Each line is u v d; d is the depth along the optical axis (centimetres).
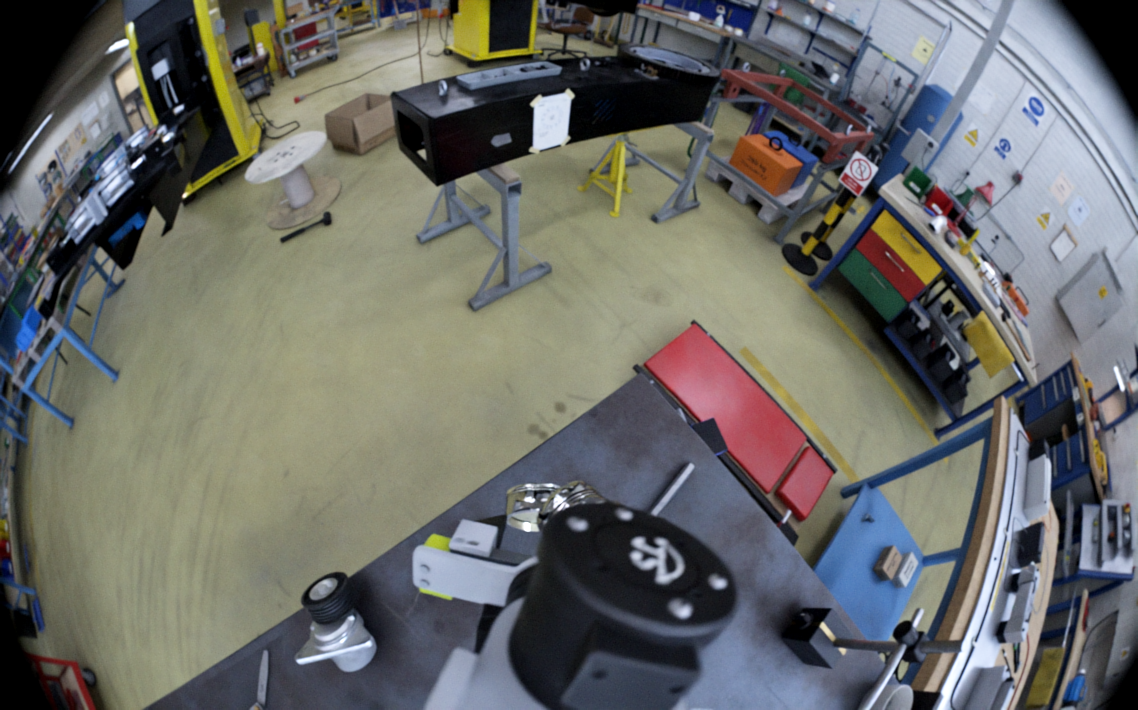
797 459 134.1
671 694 6.0
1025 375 98.0
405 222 180.1
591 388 148.5
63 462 70.6
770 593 37.0
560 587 7.6
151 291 139.0
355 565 105.9
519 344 153.4
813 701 30.3
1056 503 107.1
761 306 183.8
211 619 80.1
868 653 33.2
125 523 80.6
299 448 120.2
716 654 33.3
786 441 136.7
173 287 143.0
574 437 43.1
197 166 163.3
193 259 154.5
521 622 9.1
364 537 110.9
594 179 197.8
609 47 411.0
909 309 182.9
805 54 263.4
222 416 118.3
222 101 138.6
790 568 38.6
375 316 151.0
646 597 7.6
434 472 125.4
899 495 143.5
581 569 8.0
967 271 115.6
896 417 165.3
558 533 9.2
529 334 156.2
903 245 138.8
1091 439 79.4
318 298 151.7
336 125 191.3
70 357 99.1
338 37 465.4
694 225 207.1
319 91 283.6
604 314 166.0
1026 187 142.5
